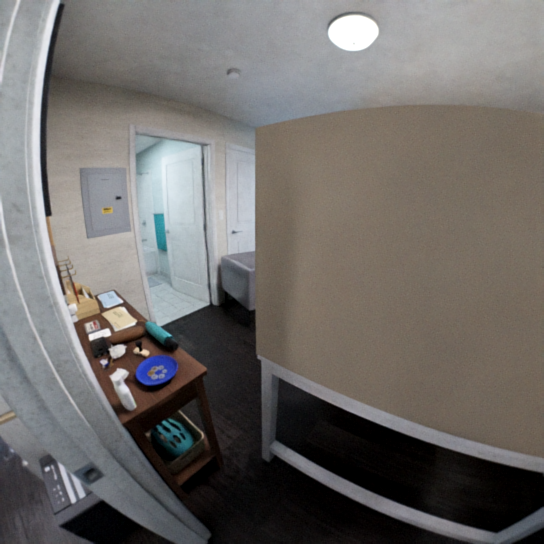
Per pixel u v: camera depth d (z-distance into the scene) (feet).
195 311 8.668
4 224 0.422
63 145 3.630
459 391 1.105
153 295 10.012
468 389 1.062
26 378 0.505
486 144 0.762
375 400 1.551
